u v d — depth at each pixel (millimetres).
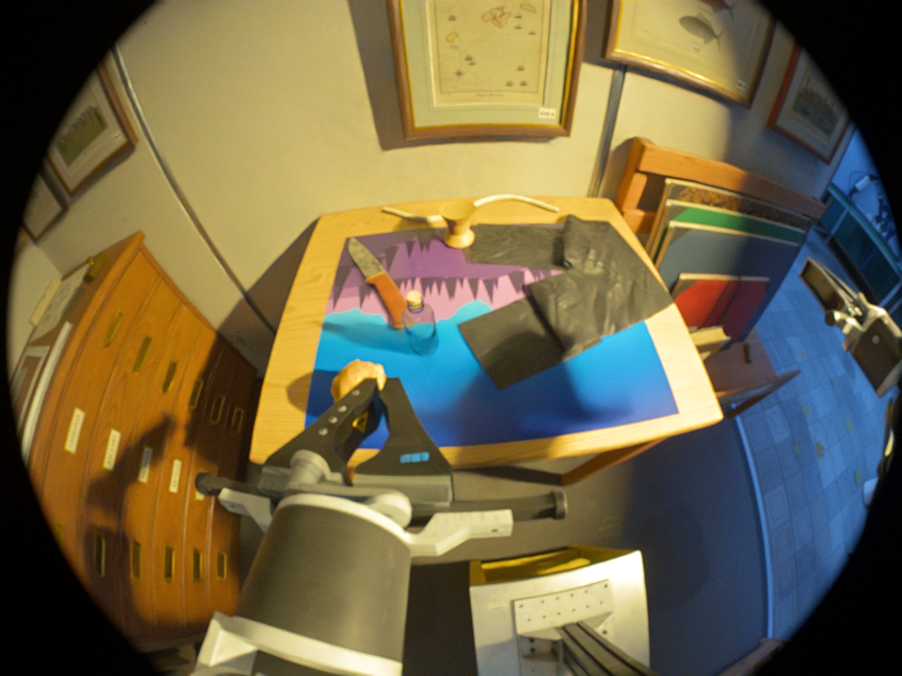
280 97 397
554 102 434
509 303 456
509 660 372
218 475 820
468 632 711
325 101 425
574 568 499
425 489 114
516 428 353
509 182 608
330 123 464
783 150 416
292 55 335
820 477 754
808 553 559
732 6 174
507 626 419
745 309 717
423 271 502
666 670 492
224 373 956
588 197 637
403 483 114
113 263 458
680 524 842
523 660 364
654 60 330
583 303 449
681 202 543
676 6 226
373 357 415
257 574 61
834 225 1715
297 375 403
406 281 491
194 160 446
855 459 707
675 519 857
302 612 52
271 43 304
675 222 560
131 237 517
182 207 532
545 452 335
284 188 564
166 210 521
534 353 406
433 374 397
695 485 917
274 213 612
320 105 429
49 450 215
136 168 397
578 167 572
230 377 990
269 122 433
